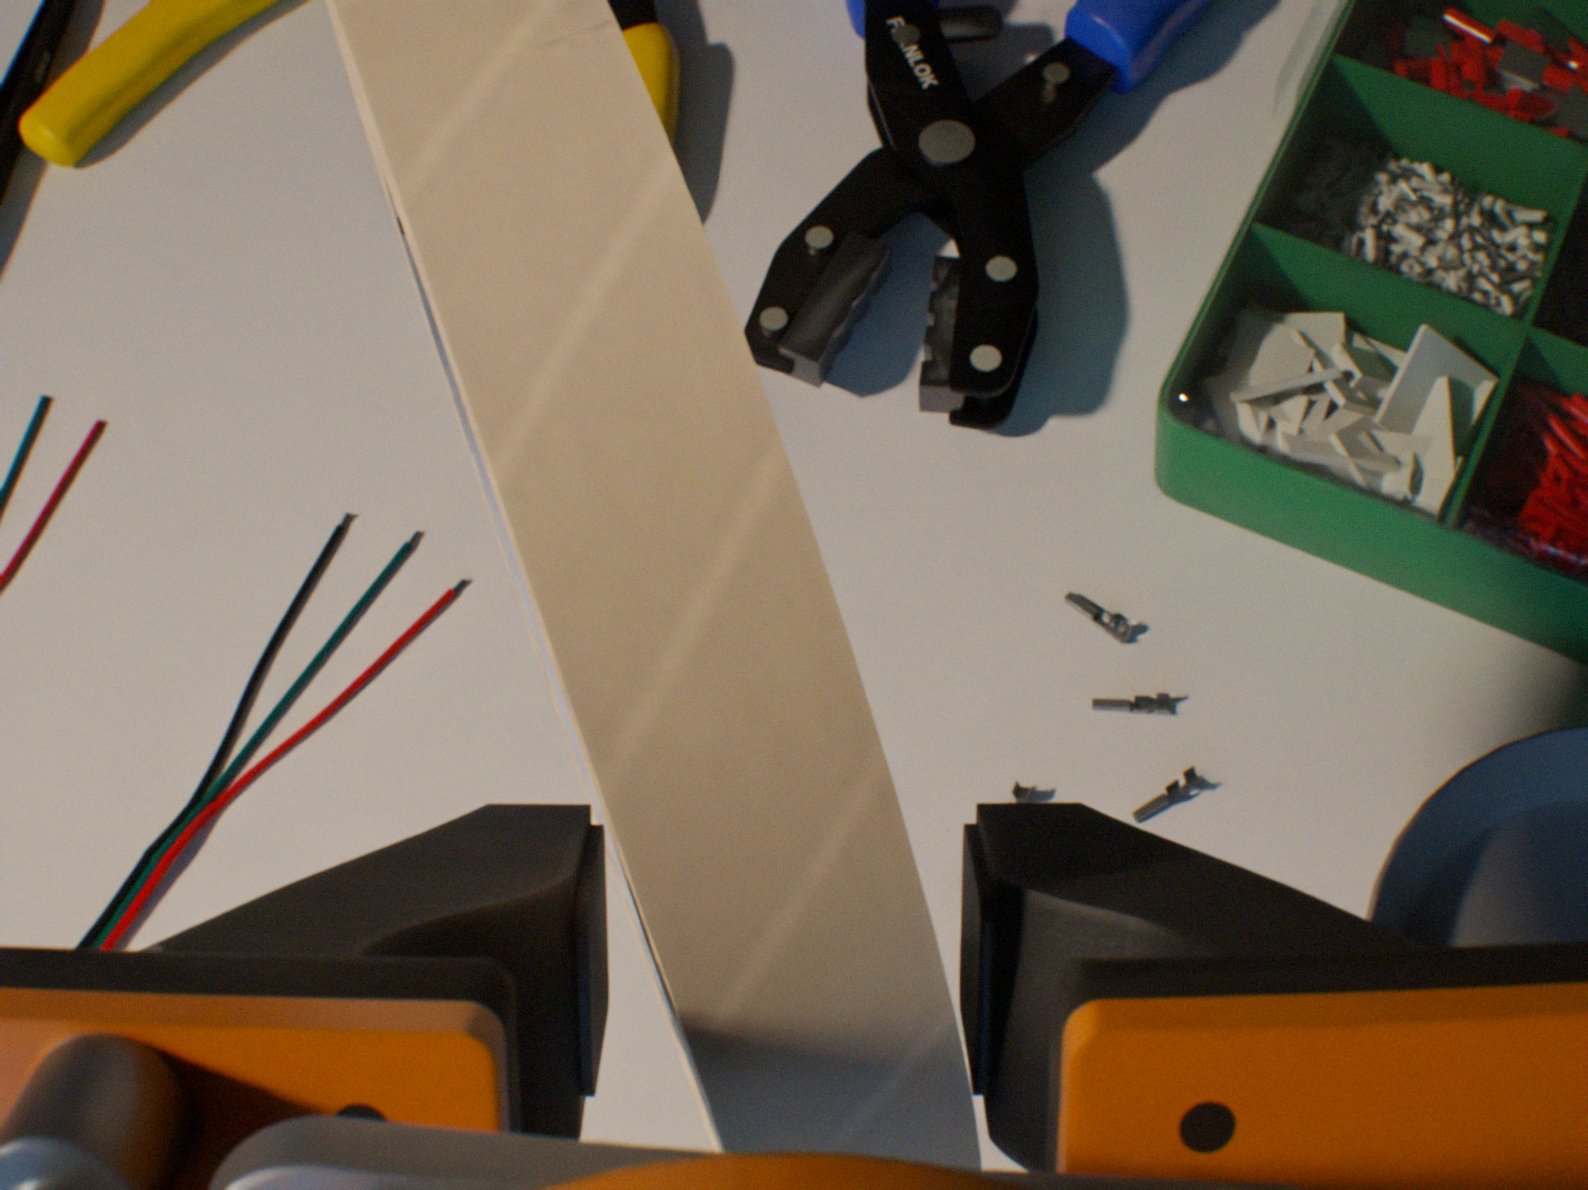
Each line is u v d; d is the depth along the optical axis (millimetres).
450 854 186
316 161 487
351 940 165
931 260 463
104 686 433
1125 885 177
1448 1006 126
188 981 130
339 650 433
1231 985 130
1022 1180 111
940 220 460
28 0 517
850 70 487
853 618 428
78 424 461
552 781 418
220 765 424
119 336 470
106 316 473
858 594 431
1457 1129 126
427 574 439
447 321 167
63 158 486
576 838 191
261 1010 127
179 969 132
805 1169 100
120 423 460
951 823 409
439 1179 107
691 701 166
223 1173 110
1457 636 418
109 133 495
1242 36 485
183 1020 125
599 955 193
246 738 426
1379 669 416
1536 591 400
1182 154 471
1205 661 419
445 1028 125
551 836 191
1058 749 414
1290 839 403
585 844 194
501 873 181
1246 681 417
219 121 494
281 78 498
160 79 496
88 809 422
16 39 511
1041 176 471
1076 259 461
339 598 438
